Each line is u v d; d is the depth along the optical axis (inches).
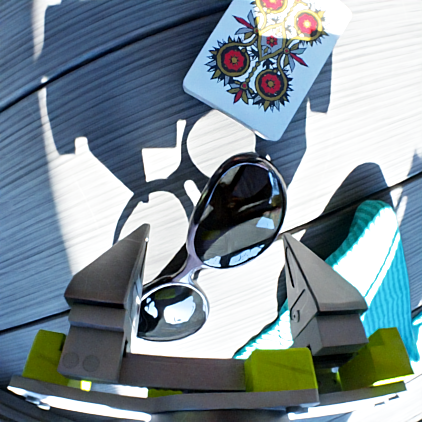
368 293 7.61
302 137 6.03
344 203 6.69
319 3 4.50
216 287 7.06
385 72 5.67
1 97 4.95
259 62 4.83
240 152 5.46
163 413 3.01
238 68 4.83
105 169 5.79
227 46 4.67
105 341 3.61
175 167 5.96
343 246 6.31
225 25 4.53
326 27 4.68
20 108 5.10
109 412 3.48
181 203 6.23
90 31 4.79
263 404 2.86
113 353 3.49
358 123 6.04
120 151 5.71
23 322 6.89
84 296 3.79
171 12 4.87
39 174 5.63
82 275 4.16
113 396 3.16
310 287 4.52
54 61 4.89
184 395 2.98
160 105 5.49
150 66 5.20
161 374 3.50
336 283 4.65
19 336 7.04
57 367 3.52
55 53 4.84
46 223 6.02
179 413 2.88
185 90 5.25
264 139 5.96
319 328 3.97
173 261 6.68
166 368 3.58
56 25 4.64
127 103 5.40
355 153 6.28
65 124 5.36
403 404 11.19
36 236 6.09
